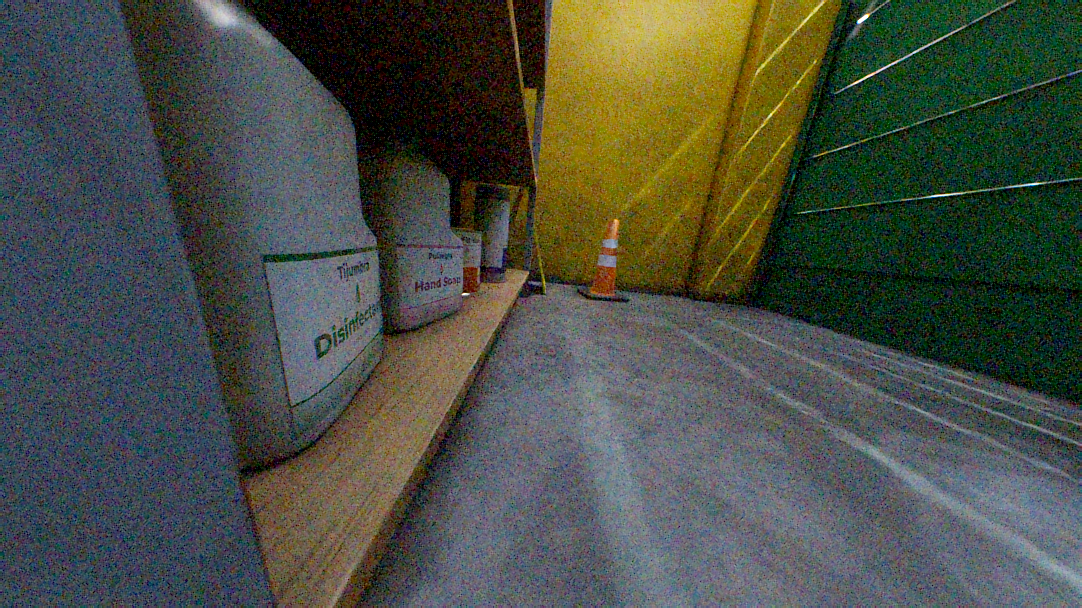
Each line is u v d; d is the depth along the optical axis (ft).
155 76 0.317
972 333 3.046
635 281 6.506
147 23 0.305
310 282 0.501
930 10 3.586
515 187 5.941
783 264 5.528
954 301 3.202
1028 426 1.914
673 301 5.720
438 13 1.025
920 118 3.600
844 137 4.524
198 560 0.178
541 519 0.904
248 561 0.211
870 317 3.995
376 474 0.507
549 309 3.839
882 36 4.100
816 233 4.888
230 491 0.193
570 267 6.420
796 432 1.546
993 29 3.059
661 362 2.356
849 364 2.847
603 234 6.208
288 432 0.498
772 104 5.102
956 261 3.199
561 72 5.356
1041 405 2.311
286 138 0.430
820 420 1.700
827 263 4.648
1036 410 2.198
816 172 4.972
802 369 2.553
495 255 2.749
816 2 4.683
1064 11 2.632
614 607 0.701
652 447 1.300
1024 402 2.336
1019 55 2.867
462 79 1.443
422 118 1.999
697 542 0.885
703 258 5.968
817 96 4.942
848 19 4.594
